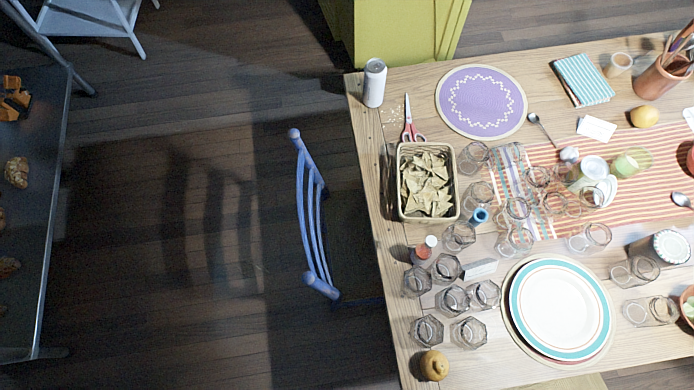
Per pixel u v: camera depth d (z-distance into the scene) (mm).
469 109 1220
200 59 2247
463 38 2289
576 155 1120
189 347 1675
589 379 1210
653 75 1166
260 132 2065
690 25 1196
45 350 1510
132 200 1928
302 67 2221
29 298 1512
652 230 1077
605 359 957
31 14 2385
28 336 1460
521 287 999
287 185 1951
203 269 1799
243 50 2269
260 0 2413
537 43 2271
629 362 954
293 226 1872
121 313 1729
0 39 2314
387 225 1088
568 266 1017
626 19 2333
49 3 2176
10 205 1655
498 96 1238
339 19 1935
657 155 1159
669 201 1105
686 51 1304
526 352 959
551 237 1069
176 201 1924
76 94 2164
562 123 1205
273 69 2217
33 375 1639
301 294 1754
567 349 944
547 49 1312
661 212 1093
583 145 1173
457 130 1193
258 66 2226
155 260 1816
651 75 1173
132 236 1860
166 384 1623
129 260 1817
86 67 2233
